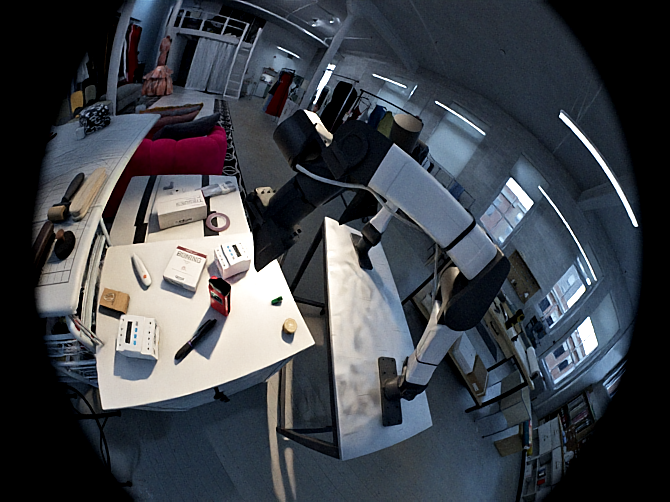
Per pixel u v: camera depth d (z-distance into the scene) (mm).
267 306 449
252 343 363
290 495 439
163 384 185
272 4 3123
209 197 760
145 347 179
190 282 338
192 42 3606
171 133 822
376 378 439
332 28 4285
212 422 555
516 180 2827
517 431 1243
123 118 309
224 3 2822
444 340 251
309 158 242
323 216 2487
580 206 1445
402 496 554
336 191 242
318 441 358
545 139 1834
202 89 4416
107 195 180
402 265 2765
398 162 174
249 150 2727
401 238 3502
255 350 356
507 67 1393
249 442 586
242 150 2605
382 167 182
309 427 804
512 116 2469
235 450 514
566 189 1740
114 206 659
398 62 4495
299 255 1766
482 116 3114
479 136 3352
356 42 4775
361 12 2238
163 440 310
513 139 2637
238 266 440
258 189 248
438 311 256
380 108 2118
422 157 354
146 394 146
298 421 804
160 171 842
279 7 3354
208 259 429
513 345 1014
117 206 683
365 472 677
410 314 2048
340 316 532
